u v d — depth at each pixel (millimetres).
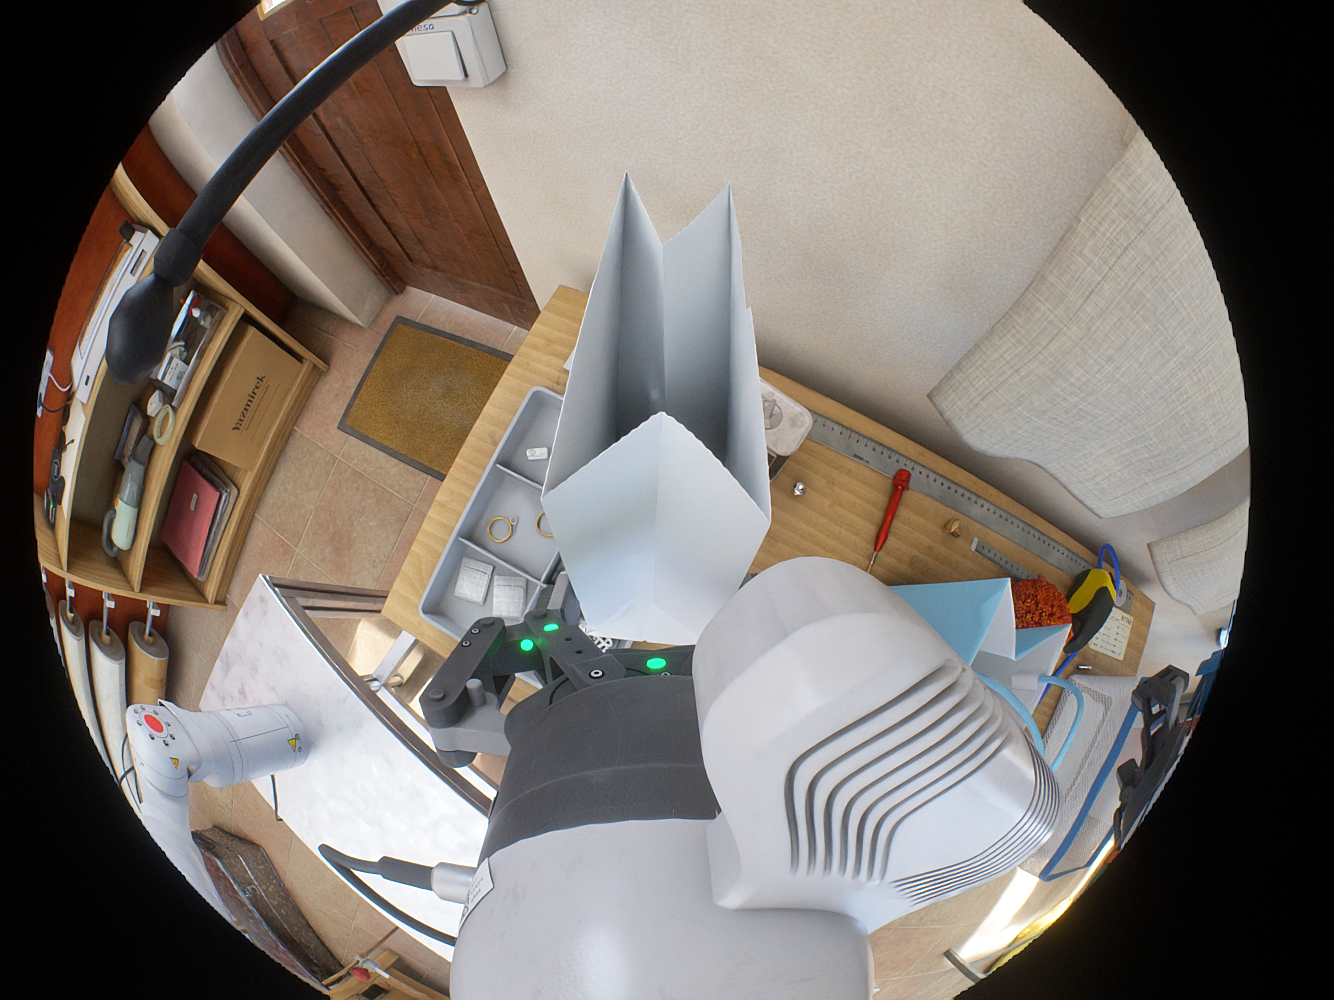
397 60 540
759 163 344
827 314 485
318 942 976
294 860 1125
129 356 104
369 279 1412
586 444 199
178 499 1235
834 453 559
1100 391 204
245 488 1317
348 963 980
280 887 1052
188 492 1236
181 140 538
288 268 1240
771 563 538
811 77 244
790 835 52
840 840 52
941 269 344
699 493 160
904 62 194
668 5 226
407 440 1410
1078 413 233
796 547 540
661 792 77
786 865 51
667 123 342
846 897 54
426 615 510
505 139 431
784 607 52
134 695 957
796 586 55
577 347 148
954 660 51
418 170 860
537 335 606
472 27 260
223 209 124
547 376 593
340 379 1480
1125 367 177
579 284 671
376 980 833
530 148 433
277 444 1409
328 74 128
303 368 1388
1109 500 289
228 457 1212
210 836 986
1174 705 129
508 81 346
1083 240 144
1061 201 208
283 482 1419
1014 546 522
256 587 591
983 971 741
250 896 808
